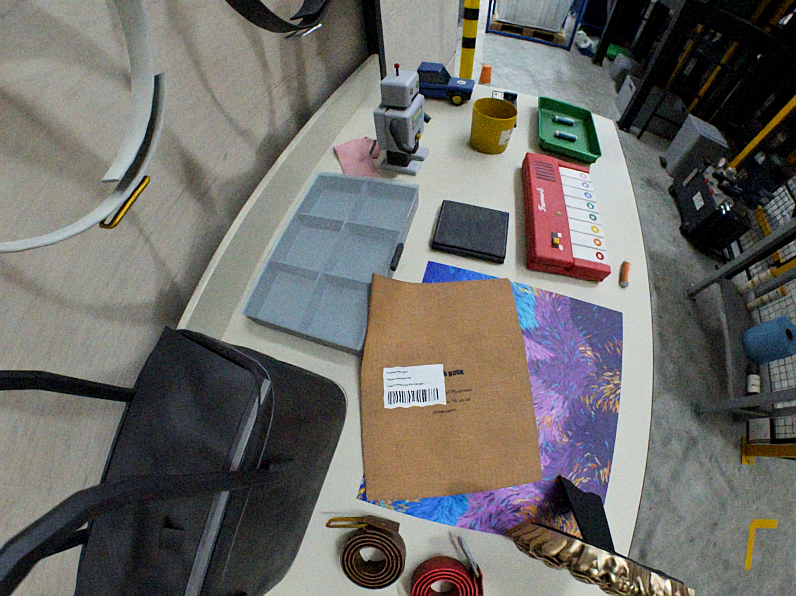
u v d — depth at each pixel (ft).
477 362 1.187
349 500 1.006
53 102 0.384
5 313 0.403
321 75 1.546
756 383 2.652
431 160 1.679
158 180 0.821
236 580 0.455
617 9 6.032
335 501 1.005
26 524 0.422
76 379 0.361
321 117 1.556
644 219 4.973
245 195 1.333
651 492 3.096
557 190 1.400
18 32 0.247
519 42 8.713
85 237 0.607
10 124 0.312
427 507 0.987
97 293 0.691
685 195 4.718
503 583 0.847
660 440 3.380
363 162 1.674
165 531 0.371
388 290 1.211
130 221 0.759
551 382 1.152
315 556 0.912
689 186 4.575
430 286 1.325
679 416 3.481
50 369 0.545
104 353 0.748
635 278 1.332
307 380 0.844
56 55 0.339
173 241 0.981
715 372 3.682
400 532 0.953
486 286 1.320
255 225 1.328
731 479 2.941
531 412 1.097
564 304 1.285
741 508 2.713
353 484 1.031
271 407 0.540
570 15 11.280
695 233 4.486
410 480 1.021
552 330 1.240
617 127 6.299
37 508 0.465
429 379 1.170
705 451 3.202
